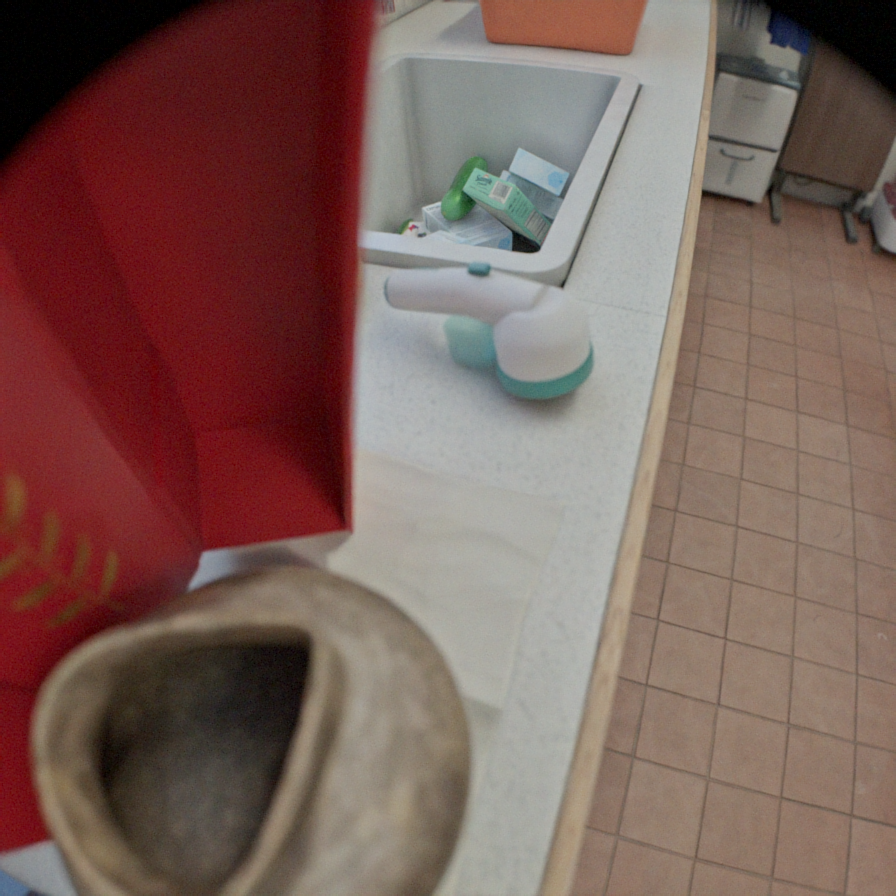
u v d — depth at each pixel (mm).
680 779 1094
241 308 256
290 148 187
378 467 375
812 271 1963
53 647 200
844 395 1631
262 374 306
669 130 650
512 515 354
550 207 846
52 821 146
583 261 493
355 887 168
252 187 198
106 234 196
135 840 224
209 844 243
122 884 144
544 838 261
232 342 276
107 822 161
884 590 1293
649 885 997
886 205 1961
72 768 164
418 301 394
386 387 415
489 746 283
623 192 561
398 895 175
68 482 173
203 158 181
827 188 2187
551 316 345
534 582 330
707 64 814
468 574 333
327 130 151
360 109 110
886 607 1270
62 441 162
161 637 175
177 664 260
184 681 264
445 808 192
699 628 1257
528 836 262
